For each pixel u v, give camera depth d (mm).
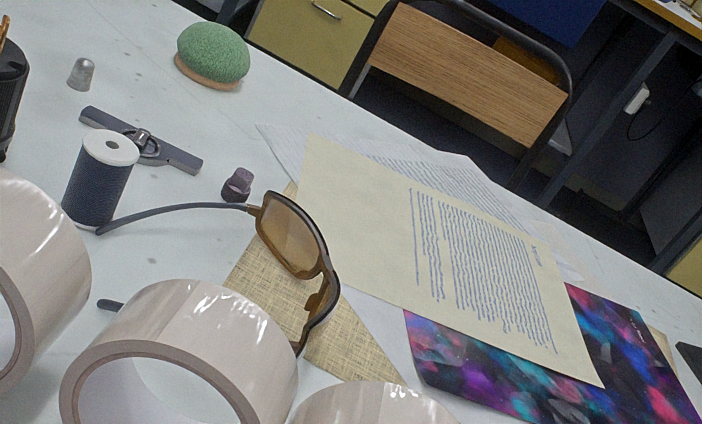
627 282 810
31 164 487
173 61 700
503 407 515
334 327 504
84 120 550
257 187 598
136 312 319
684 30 2410
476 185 817
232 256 513
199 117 641
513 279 677
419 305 572
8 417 341
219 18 2631
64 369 376
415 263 616
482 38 3169
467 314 594
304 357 467
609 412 583
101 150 438
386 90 3259
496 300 634
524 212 825
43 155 500
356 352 495
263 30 2657
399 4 1252
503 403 521
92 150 434
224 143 627
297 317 493
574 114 3258
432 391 500
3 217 304
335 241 585
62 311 324
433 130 3155
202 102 665
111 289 435
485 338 579
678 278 2850
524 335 612
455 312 588
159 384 397
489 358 561
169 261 478
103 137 449
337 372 470
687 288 2864
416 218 680
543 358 596
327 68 2684
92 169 439
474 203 775
